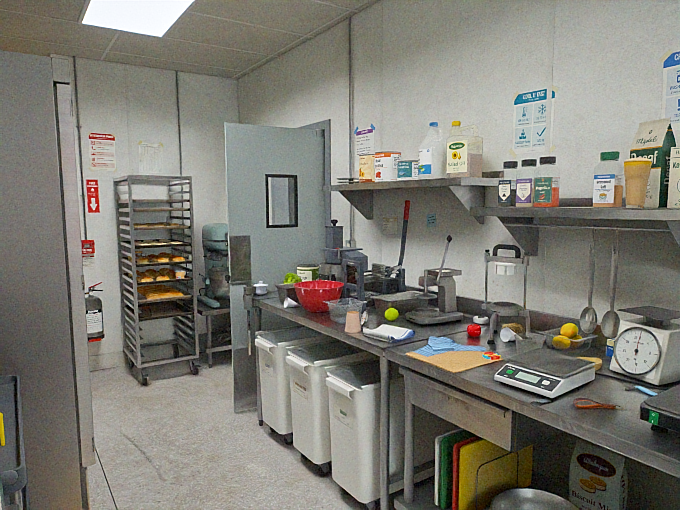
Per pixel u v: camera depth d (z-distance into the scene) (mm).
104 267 4597
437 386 1828
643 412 1309
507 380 1650
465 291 2732
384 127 3217
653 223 1910
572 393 1590
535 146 2310
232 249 3504
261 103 4711
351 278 2831
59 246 1948
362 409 2310
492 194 2535
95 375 4475
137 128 4648
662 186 1739
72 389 2018
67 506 2047
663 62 1844
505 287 2507
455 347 2078
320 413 2695
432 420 2560
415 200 3018
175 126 4835
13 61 1815
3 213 1839
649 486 1988
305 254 3828
